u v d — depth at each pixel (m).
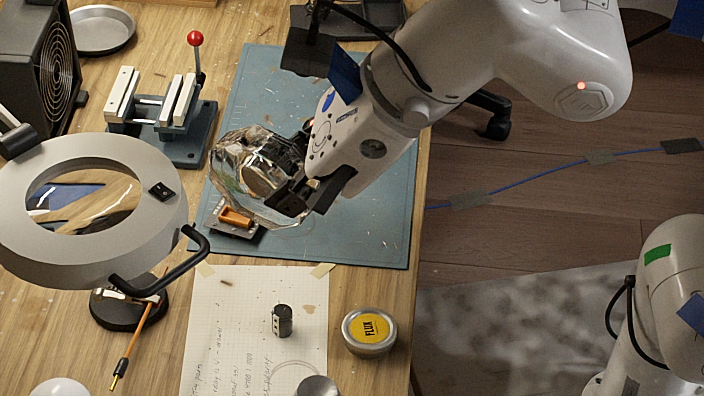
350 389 1.104
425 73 0.773
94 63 1.463
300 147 0.948
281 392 1.098
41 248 0.792
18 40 1.225
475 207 2.398
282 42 1.507
